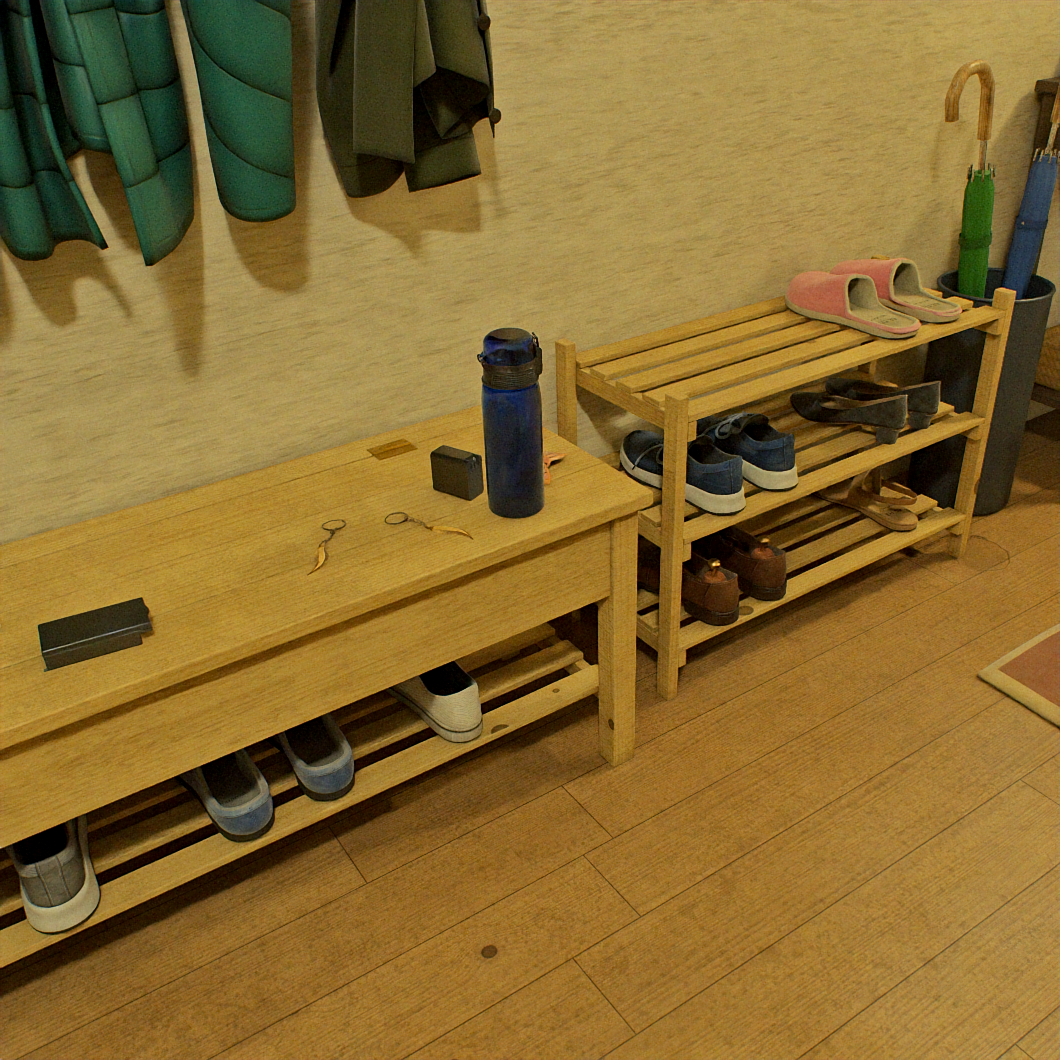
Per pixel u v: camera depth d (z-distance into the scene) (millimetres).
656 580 1788
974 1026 1197
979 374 1878
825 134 1820
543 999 1250
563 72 1491
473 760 1611
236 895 1402
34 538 1322
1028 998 1225
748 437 1694
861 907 1347
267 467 1470
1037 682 1706
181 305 1328
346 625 1205
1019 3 1957
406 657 1275
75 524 1349
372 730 1483
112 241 1251
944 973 1258
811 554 1895
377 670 1258
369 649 1238
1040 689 1691
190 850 1301
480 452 1485
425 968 1294
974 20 1909
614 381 1615
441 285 1524
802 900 1360
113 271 1266
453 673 1506
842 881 1384
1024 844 1425
